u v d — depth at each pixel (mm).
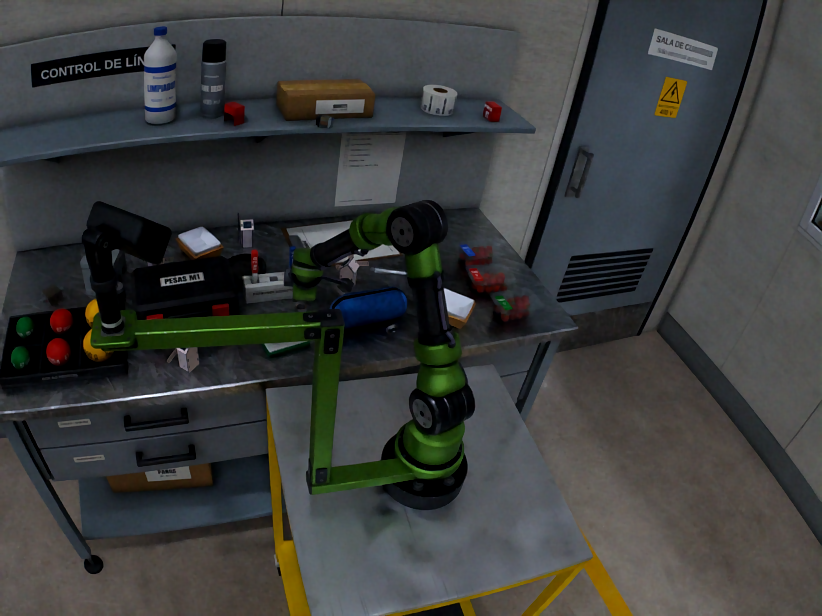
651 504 2232
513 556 1006
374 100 1492
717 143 2379
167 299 1285
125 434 1290
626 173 2280
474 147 1916
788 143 2175
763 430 2485
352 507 1044
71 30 1198
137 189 1554
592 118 2031
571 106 1976
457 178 1973
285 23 1422
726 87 2173
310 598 883
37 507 1731
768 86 2207
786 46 2034
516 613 1793
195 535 1837
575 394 2703
